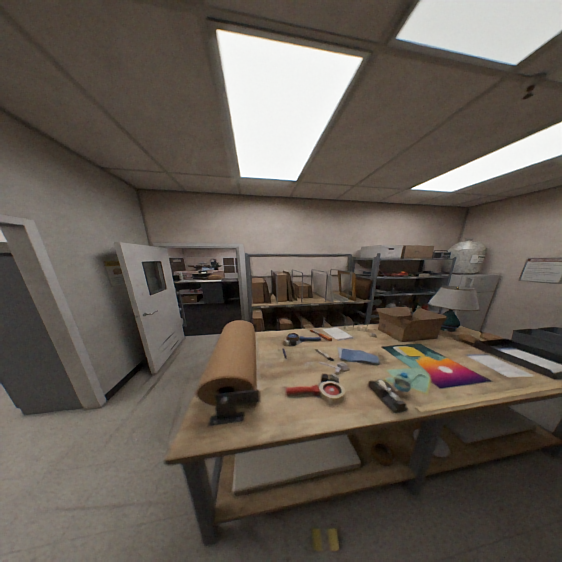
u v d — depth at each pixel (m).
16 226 0.998
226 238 2.339
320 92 0.845
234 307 4.276
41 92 0.846
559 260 1.980
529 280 2.205
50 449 1.106
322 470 0.849
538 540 0.748
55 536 0.760
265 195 2.242
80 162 1.366
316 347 1.192
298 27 0.607
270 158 1.404
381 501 0.868
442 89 0.833
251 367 0.764
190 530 0.776
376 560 0.699
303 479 0.838
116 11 0.568
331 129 1.088
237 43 0.651
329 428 0.626
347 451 0.933
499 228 2.450
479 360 1.037
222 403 0.616
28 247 1.035
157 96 0.867
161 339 1.971
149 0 0.543
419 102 0.902
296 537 0.757
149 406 1.425
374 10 0.566
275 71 0.749
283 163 1.479
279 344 1.233
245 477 0.823
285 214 2.371
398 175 1.701
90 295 1.386
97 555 0.711
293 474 0.834
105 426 1.256
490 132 1.119
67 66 0.731
